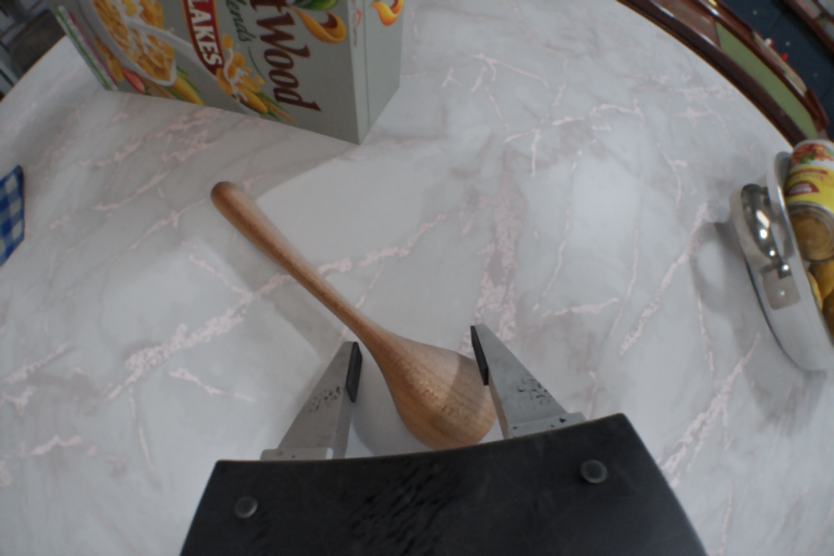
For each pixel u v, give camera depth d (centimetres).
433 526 5.8
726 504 15.5
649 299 19.7
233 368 15.9
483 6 29.0
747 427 17.4
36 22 158.8
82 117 20.3
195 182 19.0
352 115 18.3
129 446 13.6
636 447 6.5
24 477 10.8
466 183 20.8
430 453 7.5
